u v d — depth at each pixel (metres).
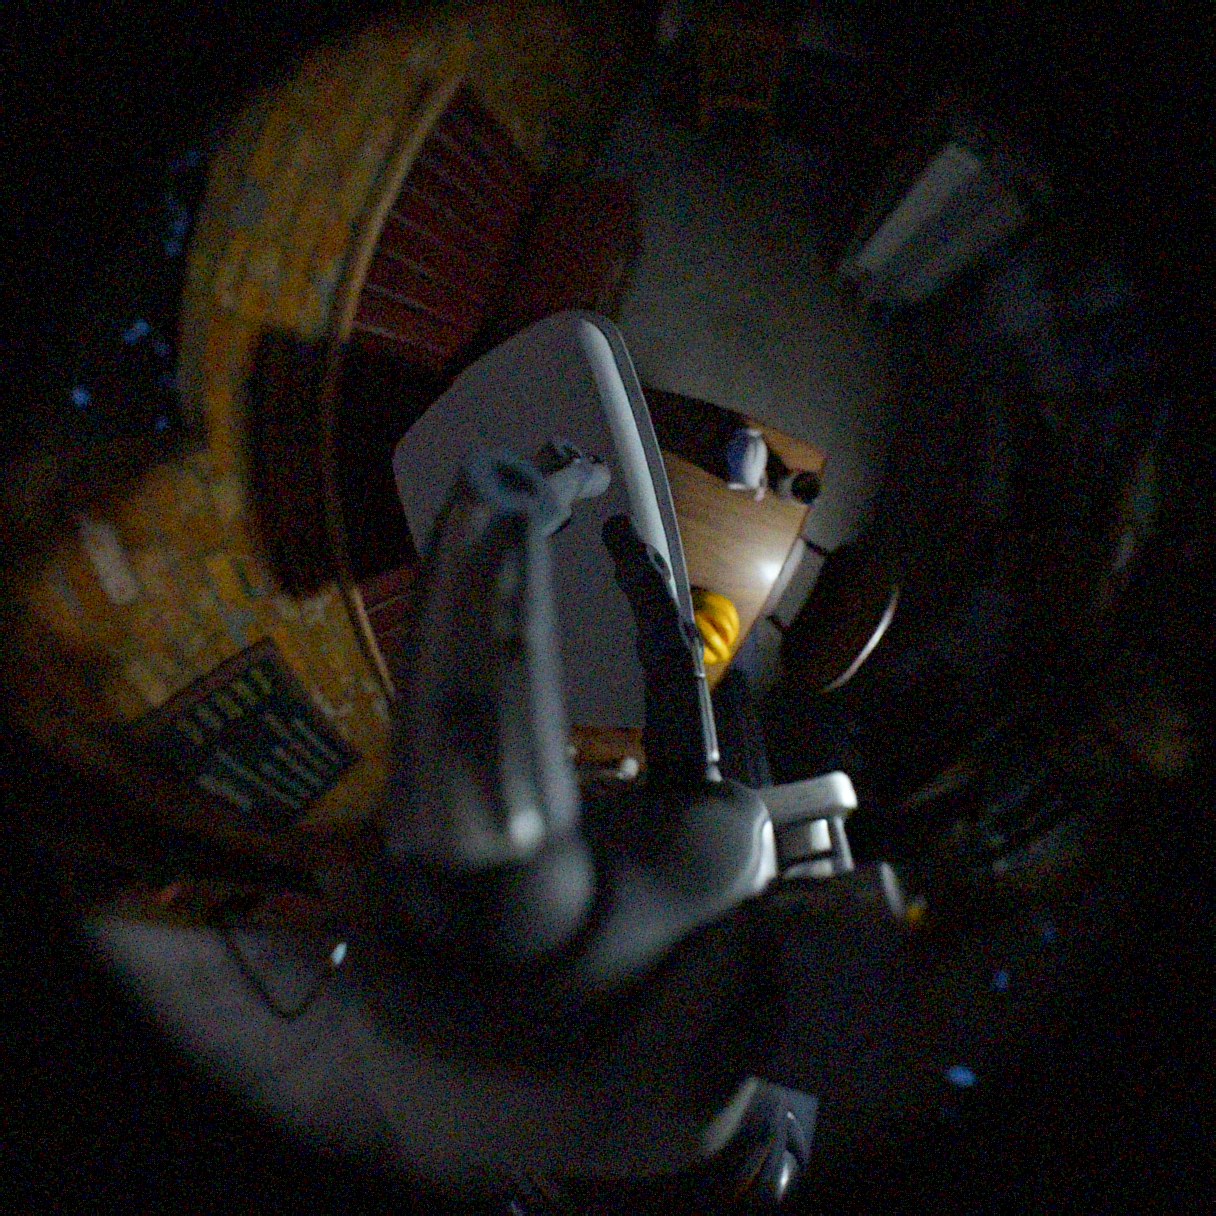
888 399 0.525
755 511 0.427
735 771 0.645
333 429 0.324
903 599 0.884
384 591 0.710
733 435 0.378
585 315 0.101
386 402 0.435
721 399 0.854
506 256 0.375
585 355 0.105
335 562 0.565
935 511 0.620
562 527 0.092
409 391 0.479
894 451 0.627
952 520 0.574
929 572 0.752
